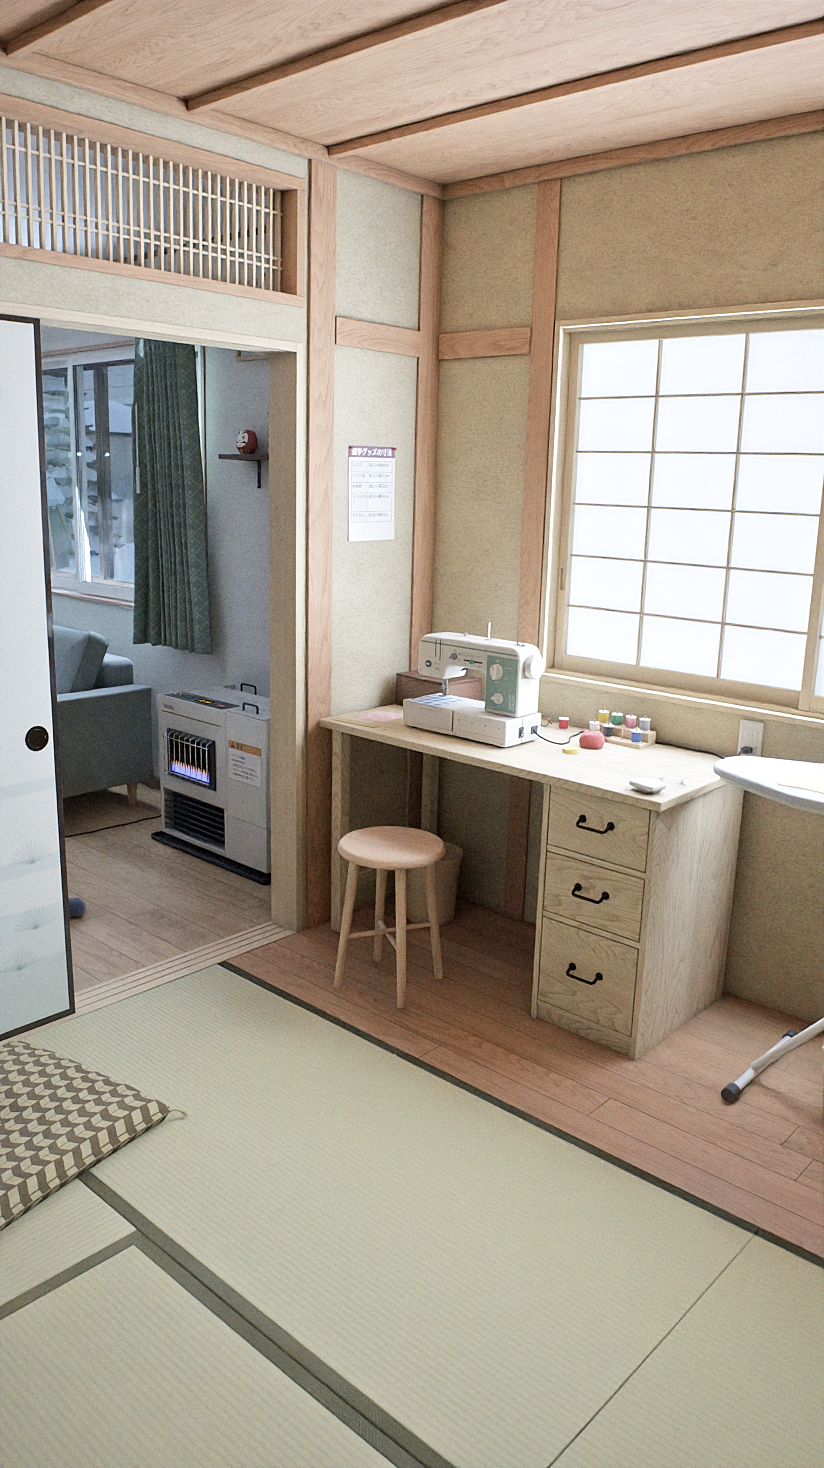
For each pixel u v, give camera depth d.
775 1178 2.274
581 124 2.712
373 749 3.598
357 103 2.605
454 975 3.201
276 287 3.025
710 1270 1.996
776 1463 1.581
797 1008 2.982
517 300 3.242
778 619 2.923
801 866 2.910
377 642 3.519
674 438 3.047
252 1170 2.263
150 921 3.524
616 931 2.720
